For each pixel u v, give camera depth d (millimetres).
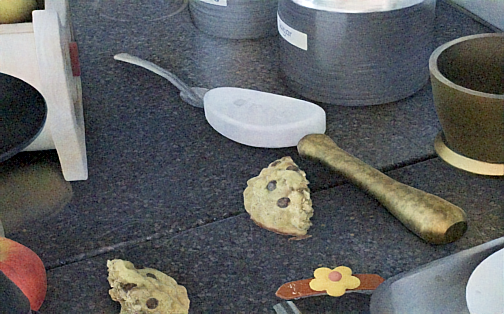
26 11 882
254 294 737
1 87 515
